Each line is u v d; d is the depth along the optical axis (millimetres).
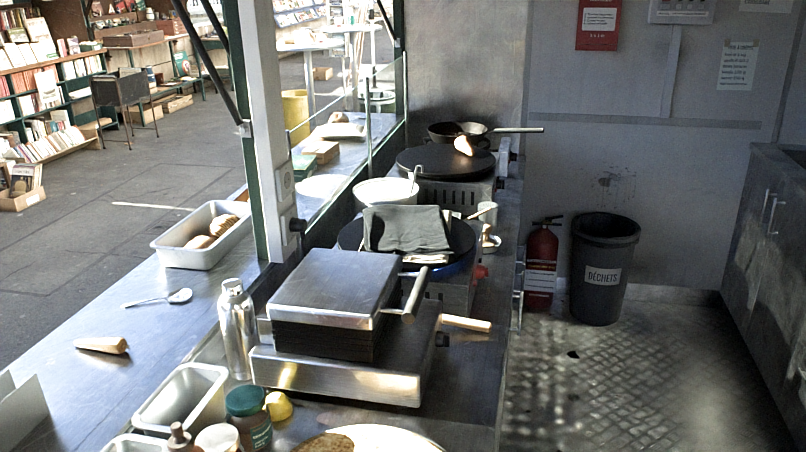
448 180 2206
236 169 5293
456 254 1589
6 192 4637
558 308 3076
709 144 2724
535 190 3002
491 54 2778
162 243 1520
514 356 2713
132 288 1411
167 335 1227
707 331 2852
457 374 1212
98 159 5678
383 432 1043
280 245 1482
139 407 1020
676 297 3063
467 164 2283
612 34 2585
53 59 5625
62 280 3467
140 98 6026
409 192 2148
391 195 2193
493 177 2226
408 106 2969
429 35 2805
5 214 4438
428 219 1764
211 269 1492
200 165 5423
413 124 3002
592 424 2301
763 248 2472
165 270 1492
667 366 2616
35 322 3053
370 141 2218
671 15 2485
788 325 2179
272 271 1507
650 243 2981
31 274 3542
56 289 3368
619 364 2639
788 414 2116
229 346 1173
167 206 4513
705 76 2611
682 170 2800
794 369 2100
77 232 4101
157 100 7524
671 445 2187
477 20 2730
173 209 4452
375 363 1099
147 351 1177
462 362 1248
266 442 1031
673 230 2927
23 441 951
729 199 2805
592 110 2781
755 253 2556
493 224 2085
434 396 1152
